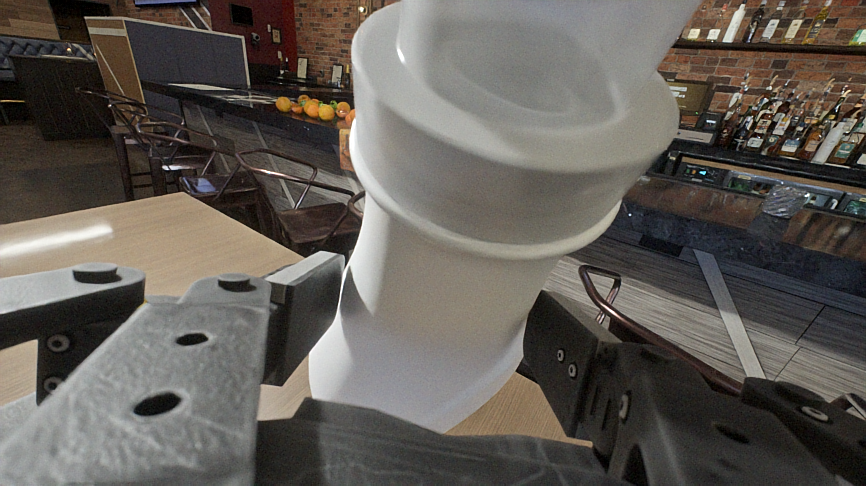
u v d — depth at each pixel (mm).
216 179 1734
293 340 69
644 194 1061
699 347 1171
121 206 939
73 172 3577
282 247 825
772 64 2854
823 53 2626
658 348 58
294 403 451
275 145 2360
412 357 85
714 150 2648
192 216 928
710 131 2679
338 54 5735
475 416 461
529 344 97
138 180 3560
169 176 3769
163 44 4027
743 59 2945
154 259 722
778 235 829
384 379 95
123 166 2475
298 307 69
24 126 5105
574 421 67
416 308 72
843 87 2564
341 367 107
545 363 84
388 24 54
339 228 1357
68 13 7775
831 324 955
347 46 5564
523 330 112
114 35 3964
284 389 468
